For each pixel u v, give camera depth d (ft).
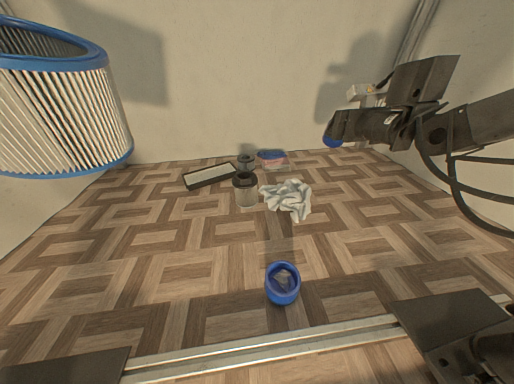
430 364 0.730
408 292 1.078
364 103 1.155
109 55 1.782
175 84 2.024
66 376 0.751
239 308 1.038
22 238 1.505
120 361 0.783
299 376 0.805
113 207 1.837
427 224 1.509
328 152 2.759
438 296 0.952
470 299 0.936
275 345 0.837
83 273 1.250
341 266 1.228
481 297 0.942
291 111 2.415
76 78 0.602
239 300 1.073
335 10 1.773
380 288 1.102
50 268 1.290
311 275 1.183
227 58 1.928
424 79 0.763
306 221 1.584
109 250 1.402
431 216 1.583
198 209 1.766
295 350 0.808
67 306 1.078
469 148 0.729
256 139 2.631
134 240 1.475
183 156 2.659
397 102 0.877
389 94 0.910
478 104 0.602
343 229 1.495
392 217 1.589
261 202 1.822
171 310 1.041
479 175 1.581
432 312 0.894
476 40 1.514
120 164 2.479
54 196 1.781
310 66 2.082
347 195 1.868
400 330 0.854
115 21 1.629
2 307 1.086
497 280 1.117
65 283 1.195
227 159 2.676
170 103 2.143
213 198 1.904
